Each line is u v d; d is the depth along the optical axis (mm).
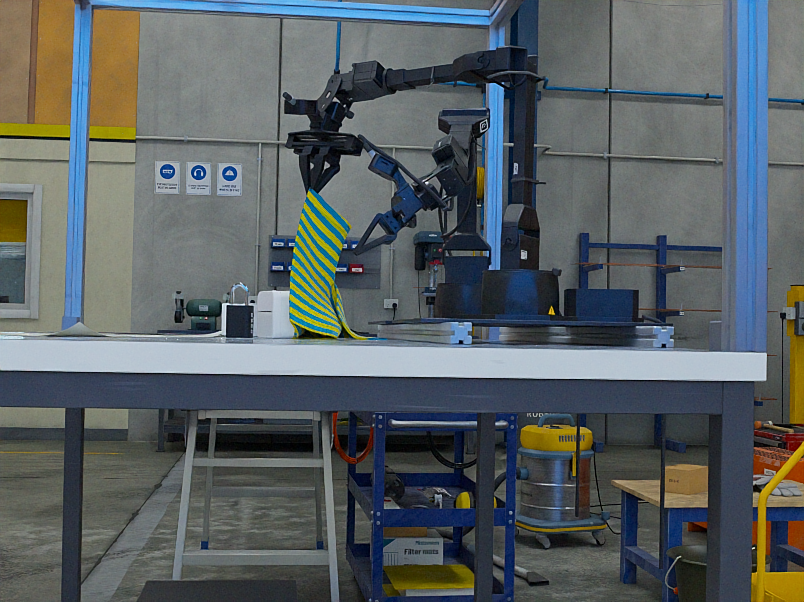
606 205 8872
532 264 1727
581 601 3610
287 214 8561
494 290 1678
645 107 8937
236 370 1140
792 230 9059
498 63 1701
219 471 6717
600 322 1540
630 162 8907
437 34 8747
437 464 7303
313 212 1856
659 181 8932
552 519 4511
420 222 8685
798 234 9064
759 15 1225
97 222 8384
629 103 8922
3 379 1119
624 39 8933
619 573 4046
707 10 9028
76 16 2564
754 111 1227
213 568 4000
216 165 8506
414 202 1837
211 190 8496
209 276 8474
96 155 8382
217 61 8531
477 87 8732
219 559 2988
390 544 3677
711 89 9010
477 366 1172
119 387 1134
